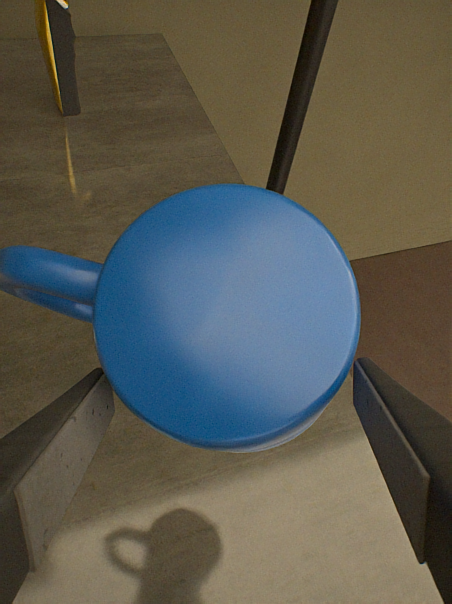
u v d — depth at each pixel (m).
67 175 0.598
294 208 0.125
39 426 0.108
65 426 0.110
